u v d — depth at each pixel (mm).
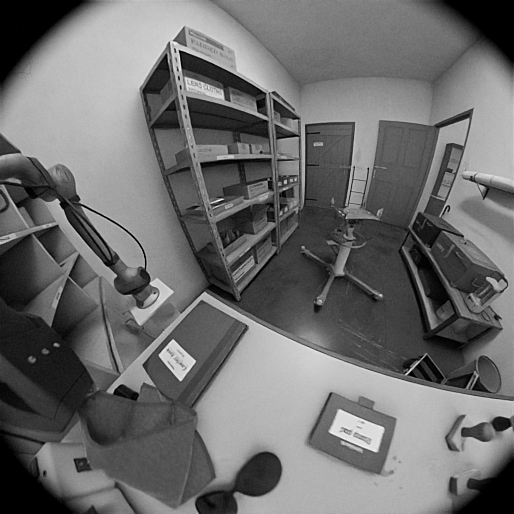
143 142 550
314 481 60
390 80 916
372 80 1074
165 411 117
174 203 905
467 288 482
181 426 101
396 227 2285
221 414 145
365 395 141
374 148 1888
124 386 145
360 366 181
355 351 794
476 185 501
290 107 1116
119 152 464
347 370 181
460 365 407
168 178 795
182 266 1129
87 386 57
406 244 1766
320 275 1461
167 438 78
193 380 177
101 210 496
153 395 154
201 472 70
